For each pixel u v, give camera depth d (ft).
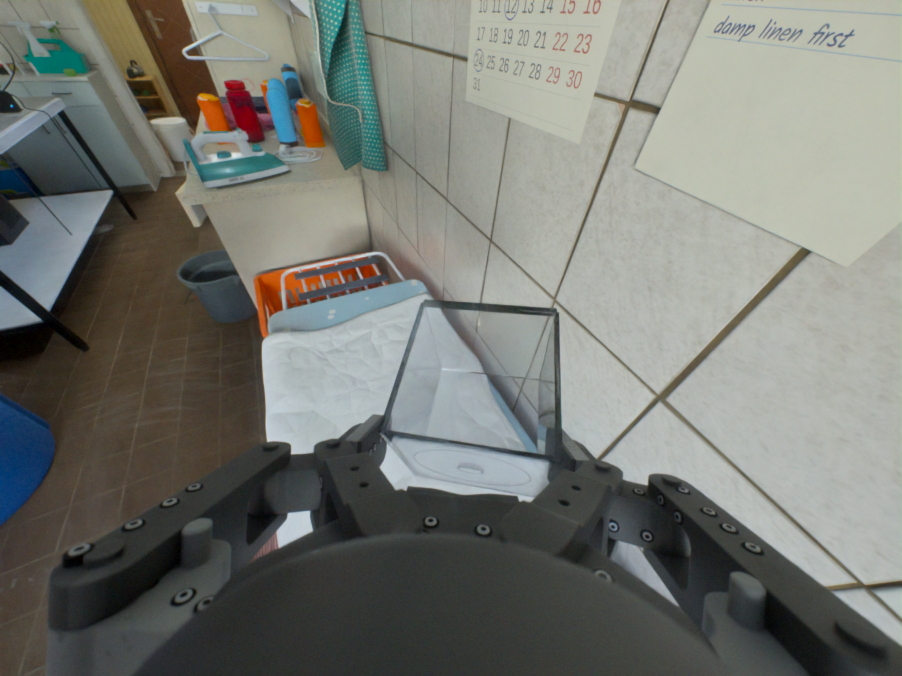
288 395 1.592
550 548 0.175
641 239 0.890
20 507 3.611
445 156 1.783
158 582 0.194
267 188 3.394
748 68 0.599
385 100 2.372
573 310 1.212
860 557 0.659
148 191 9.413
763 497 0.797
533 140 1.149
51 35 7.602
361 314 2.089
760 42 0.575
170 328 5.652
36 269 5.443
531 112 1.113
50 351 5.153
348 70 2.512
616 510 0.315
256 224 3.589
